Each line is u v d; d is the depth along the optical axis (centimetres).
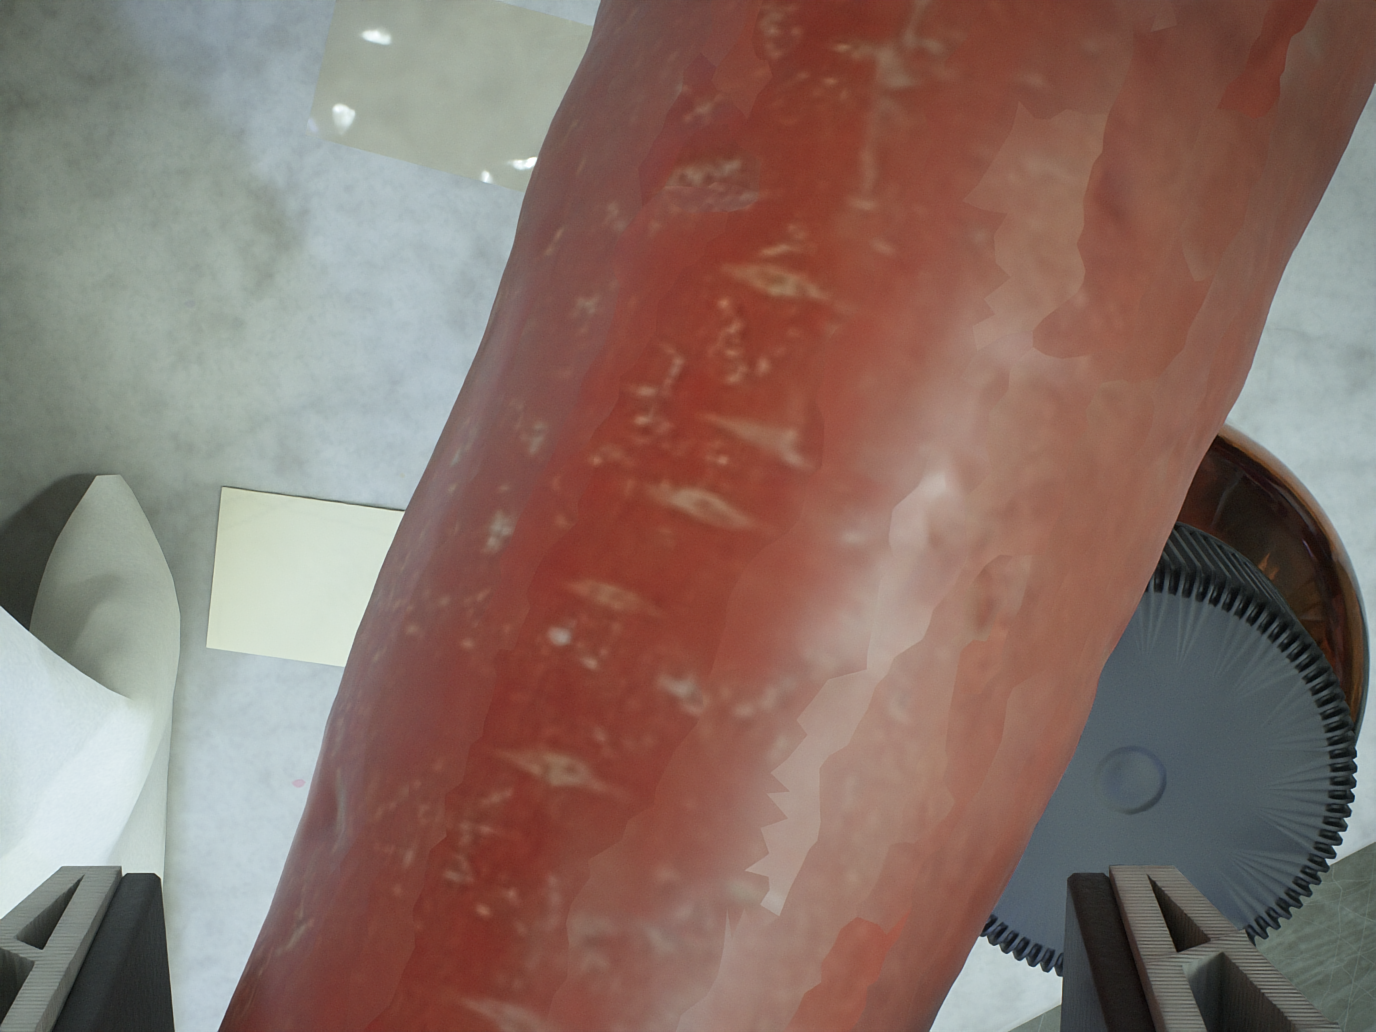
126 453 31.7
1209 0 12.2
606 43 13.2
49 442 31.8
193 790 32.7
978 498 11.8
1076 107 12.0
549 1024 11.5
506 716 11.9
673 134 12.4
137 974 13.2
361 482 31.6
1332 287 30.0
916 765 11.9
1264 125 12.5
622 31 13.1
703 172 12.2
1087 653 12.5
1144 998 12.3
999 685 12.1
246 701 32.3
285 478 31.6
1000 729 12.2
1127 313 12.1
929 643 11.8
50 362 31.6
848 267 11.8
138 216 31.1
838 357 11.8
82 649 28.8
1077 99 12.0
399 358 31.2
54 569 30.1
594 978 11.5
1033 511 12.0
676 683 11.7
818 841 11.7
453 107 30.4
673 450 11.9
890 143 11.9
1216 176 12.3
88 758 27.5
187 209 31.0
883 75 12.0
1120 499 12.3
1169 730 18.5
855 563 11.7
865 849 11.8
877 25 12.1
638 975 11.5
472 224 30.7
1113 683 18.4
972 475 11.8
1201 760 18.5
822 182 11.9
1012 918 18.9
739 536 11.8
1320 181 13.3
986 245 11.8
